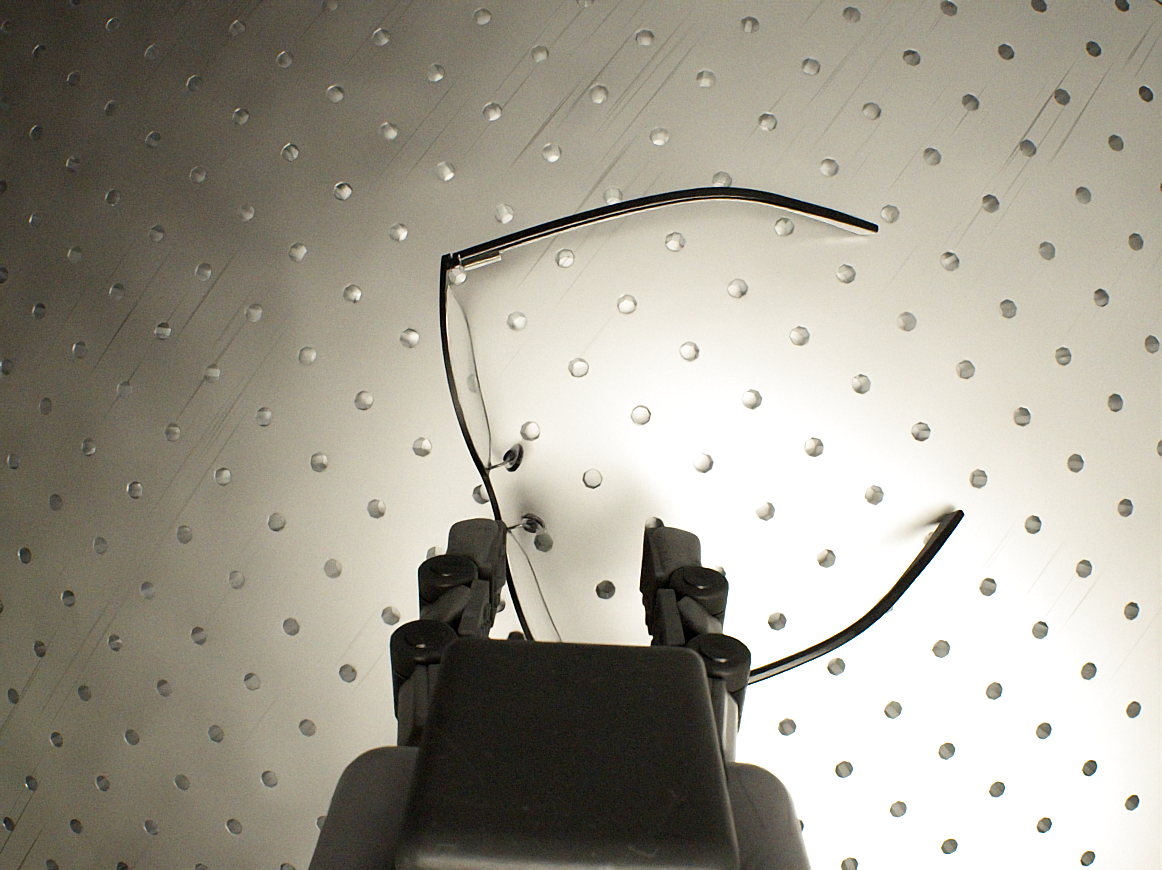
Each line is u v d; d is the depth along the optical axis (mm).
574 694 94
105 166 291
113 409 292
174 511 290
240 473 288
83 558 293
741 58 275
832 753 275
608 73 278
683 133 276
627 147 278
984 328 270
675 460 277
